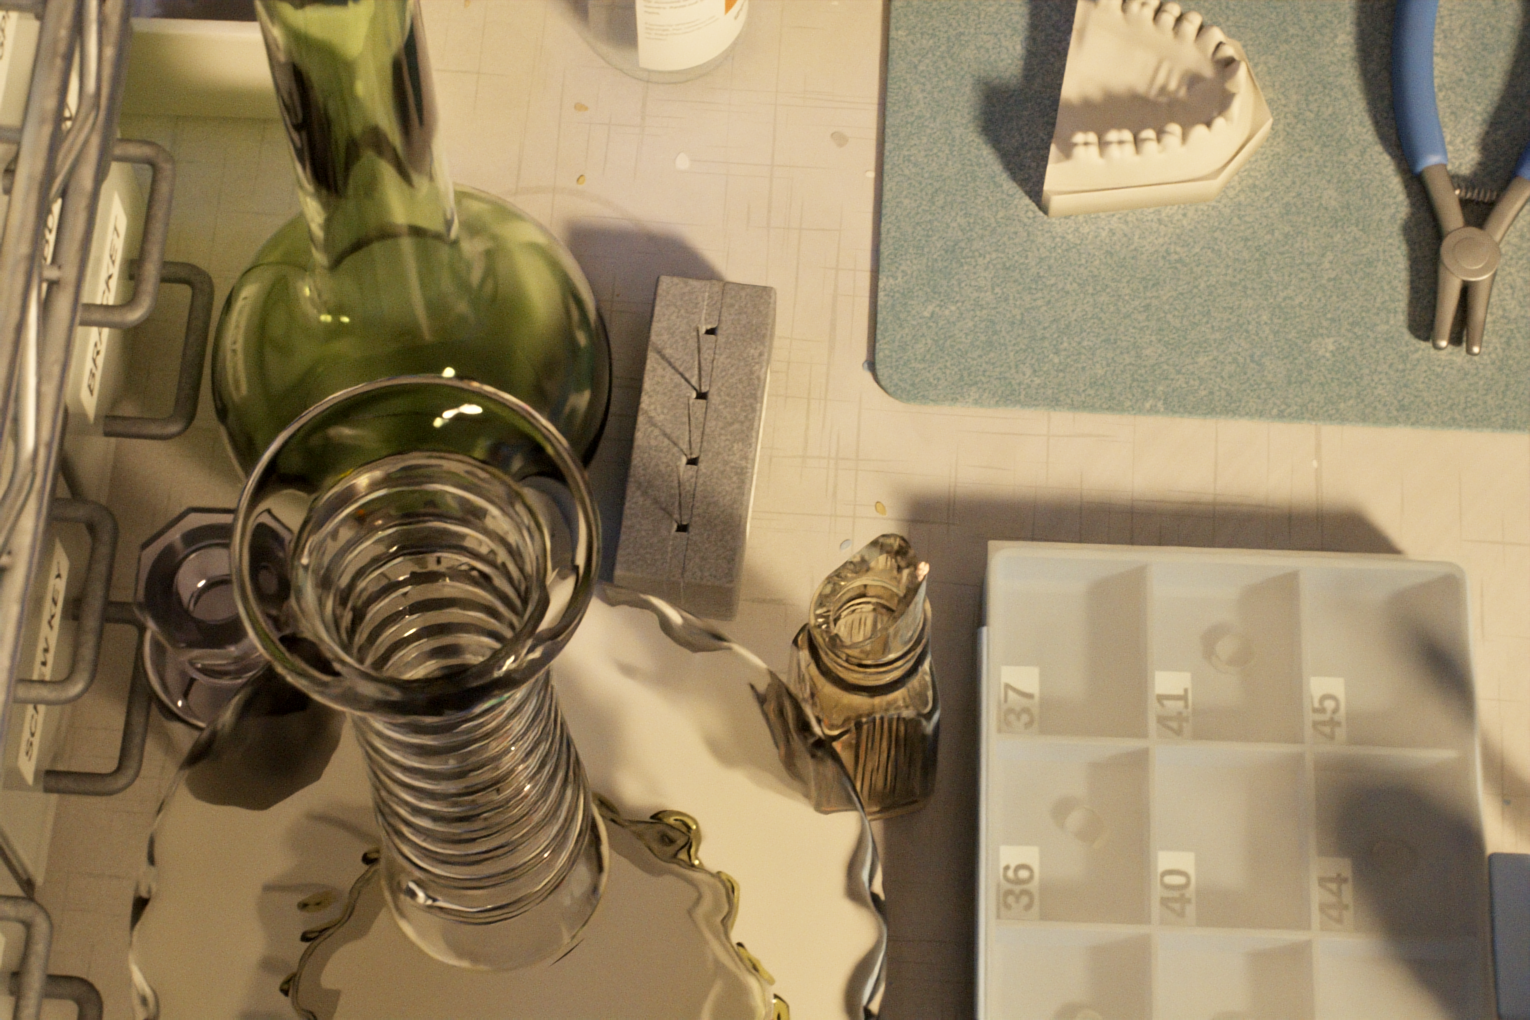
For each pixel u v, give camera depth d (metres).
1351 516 0.924
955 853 0.884
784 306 0.949
